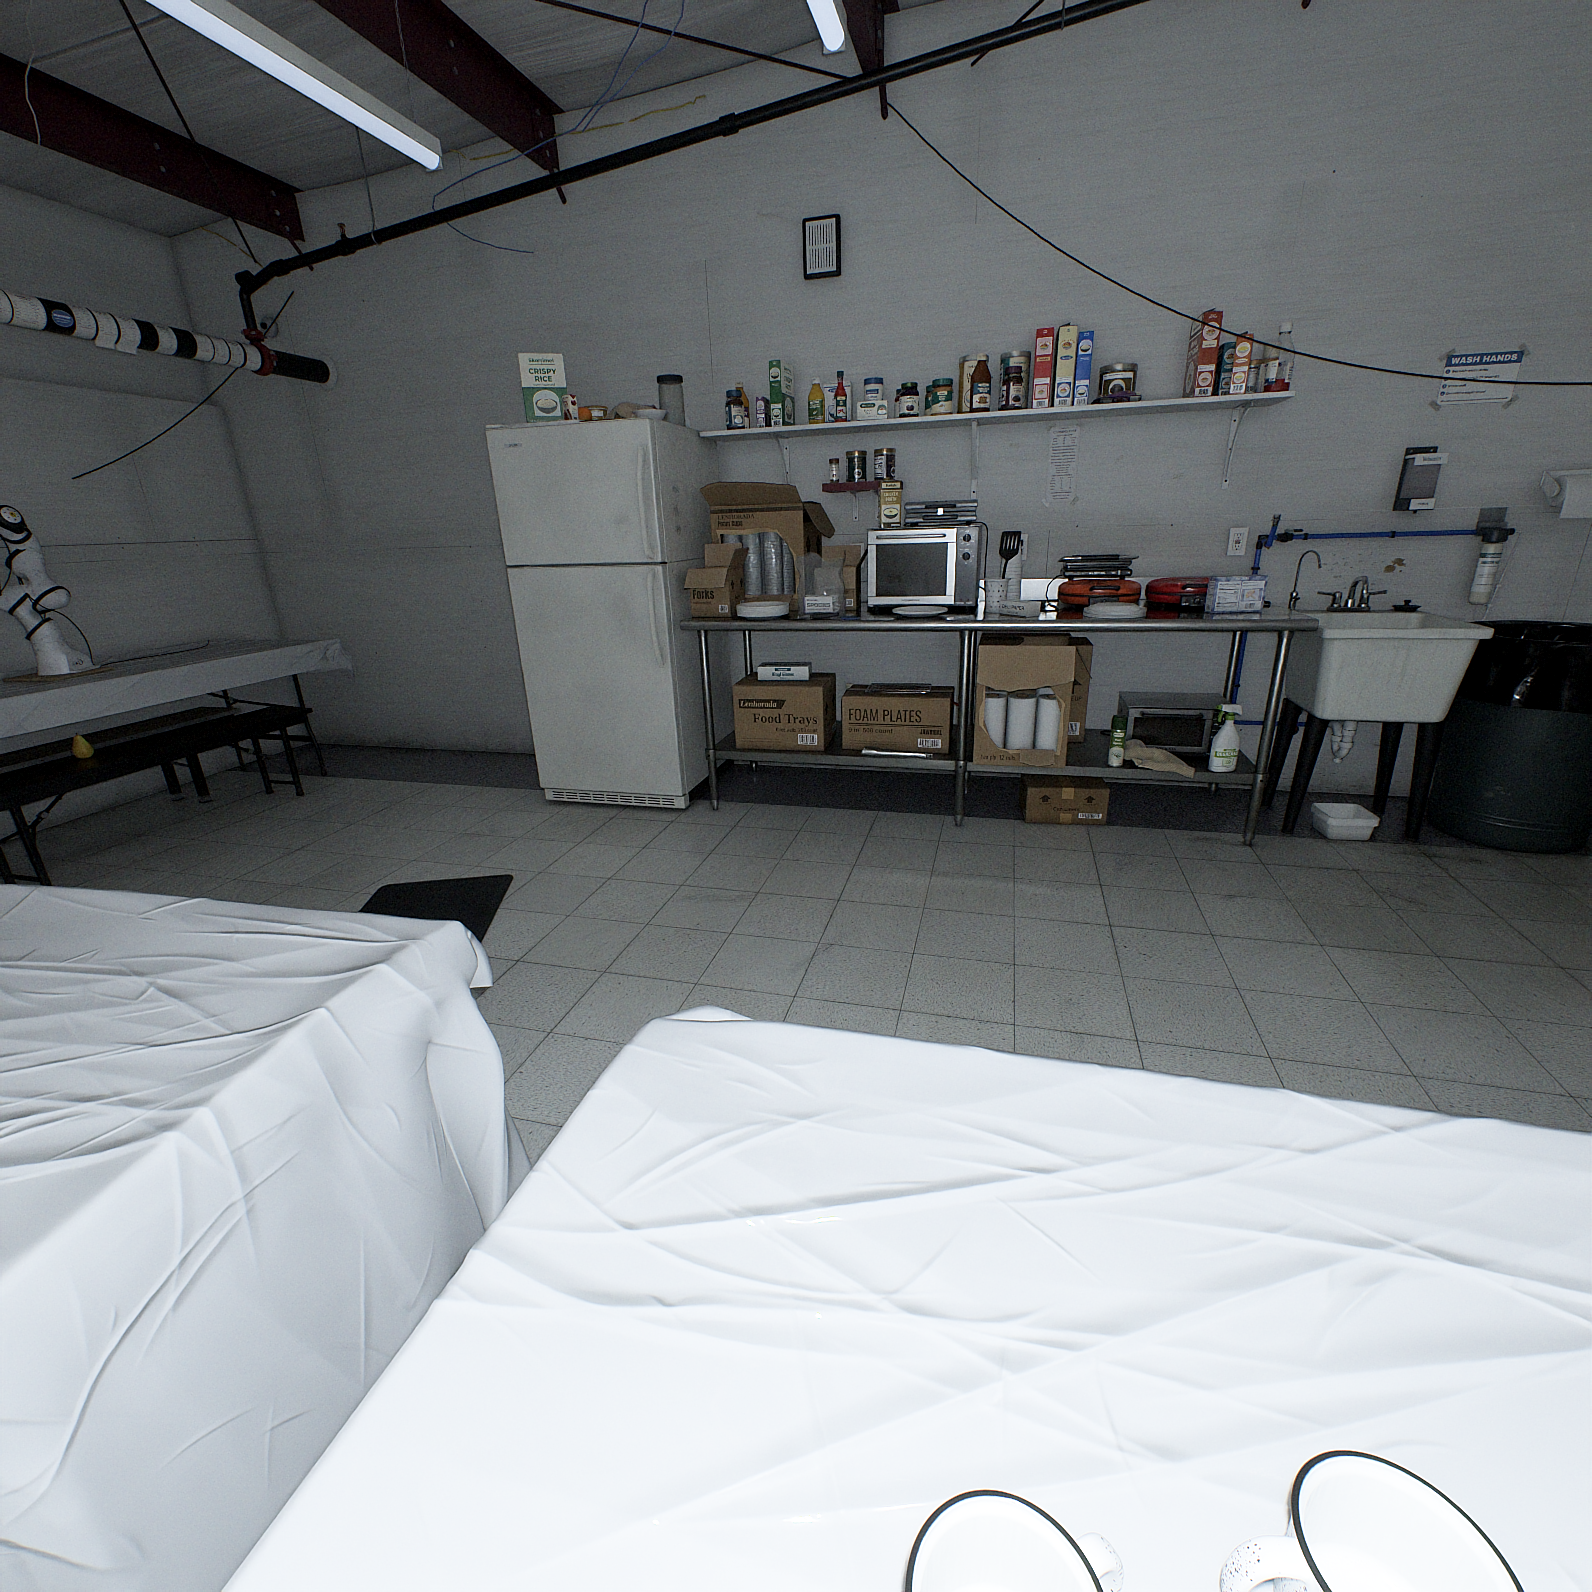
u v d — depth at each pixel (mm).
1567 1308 544
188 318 4315
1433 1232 603
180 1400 726
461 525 4317
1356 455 3154
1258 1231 609
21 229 3578
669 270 3593
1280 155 2906
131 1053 871
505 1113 1162
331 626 4783
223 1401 770
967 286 3308
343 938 1095
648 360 3754
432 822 3646
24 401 3570
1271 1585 410
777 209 3395
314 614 4786
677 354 3710
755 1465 469
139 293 4069
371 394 4191
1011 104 3062
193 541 4343
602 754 3630
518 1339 546
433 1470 471
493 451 3262
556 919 2694
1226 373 3050
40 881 3005
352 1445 477
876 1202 645
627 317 3712
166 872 3197
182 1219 719
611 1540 437
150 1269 692
